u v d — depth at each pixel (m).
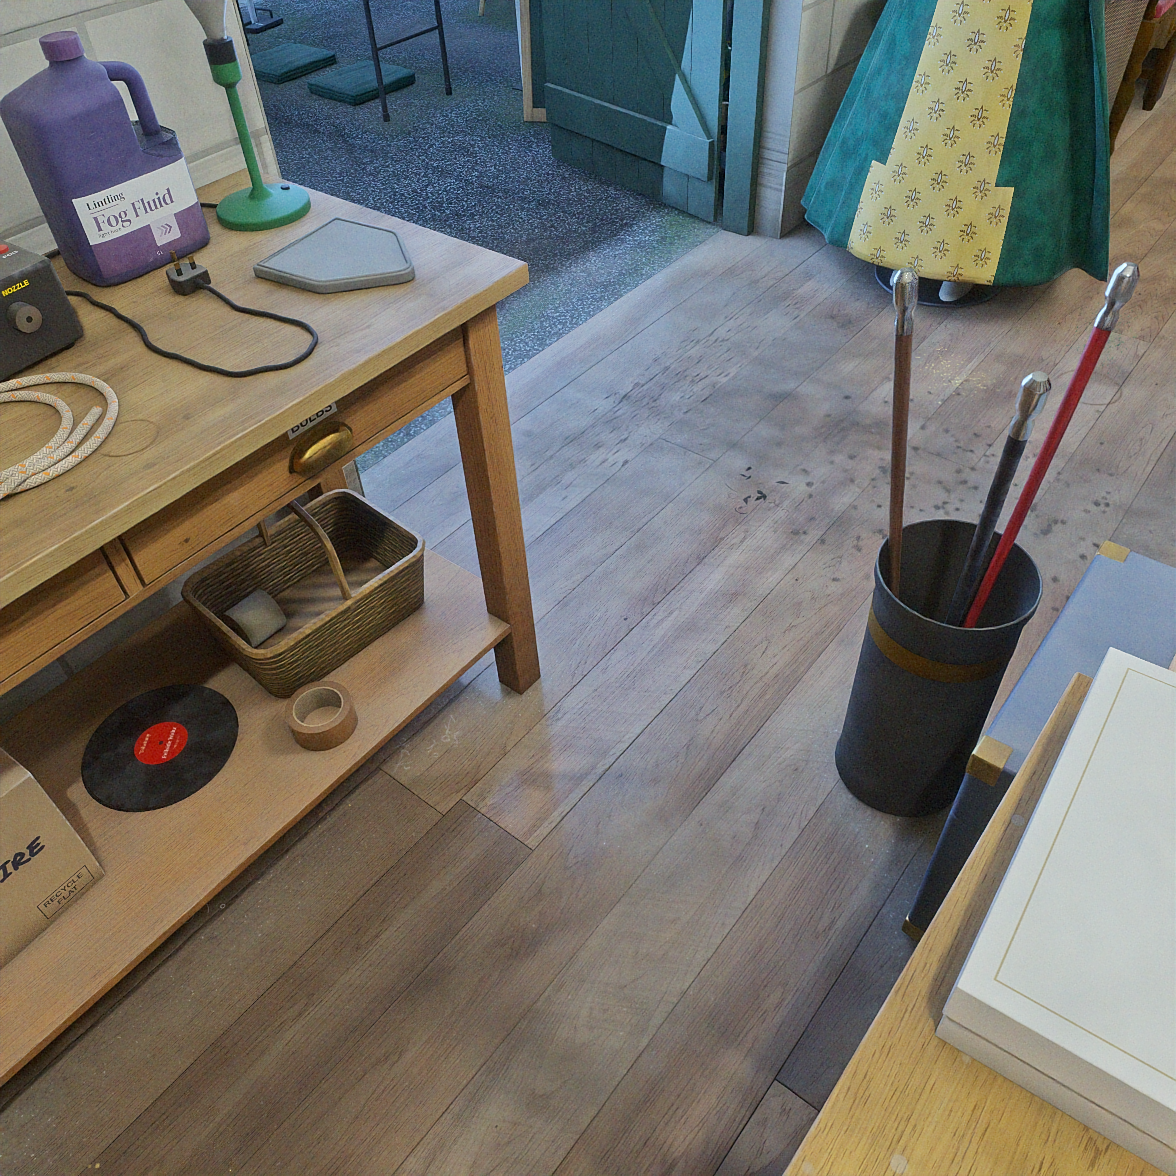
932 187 2.598
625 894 1.587
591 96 3.406
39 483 1.008
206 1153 1.339
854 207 2.769
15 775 1.243
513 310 2.948
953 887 0.717
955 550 1.505
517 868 1.630
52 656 1.043
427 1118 1.360
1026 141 2.470
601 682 1.905
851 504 2.247
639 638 1.982
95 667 1.721
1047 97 2.416
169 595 1.856
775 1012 1.442
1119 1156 0.587
